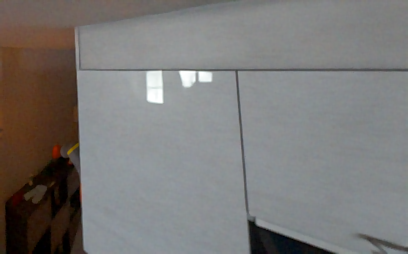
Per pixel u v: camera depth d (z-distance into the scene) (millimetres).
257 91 460
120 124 666
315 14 415
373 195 362
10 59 1768
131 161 640
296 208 419
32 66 2032
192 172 536
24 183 1836
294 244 420
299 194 417
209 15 528
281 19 446
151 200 600
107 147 694
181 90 556
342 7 394
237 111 481
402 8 353
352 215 376
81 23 729
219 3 511
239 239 475
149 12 592
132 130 640
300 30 428
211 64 524
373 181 362
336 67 397
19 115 1828
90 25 757
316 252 401
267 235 445
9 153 1697
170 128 571
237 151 480
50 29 841
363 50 378
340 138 386
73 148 1635
